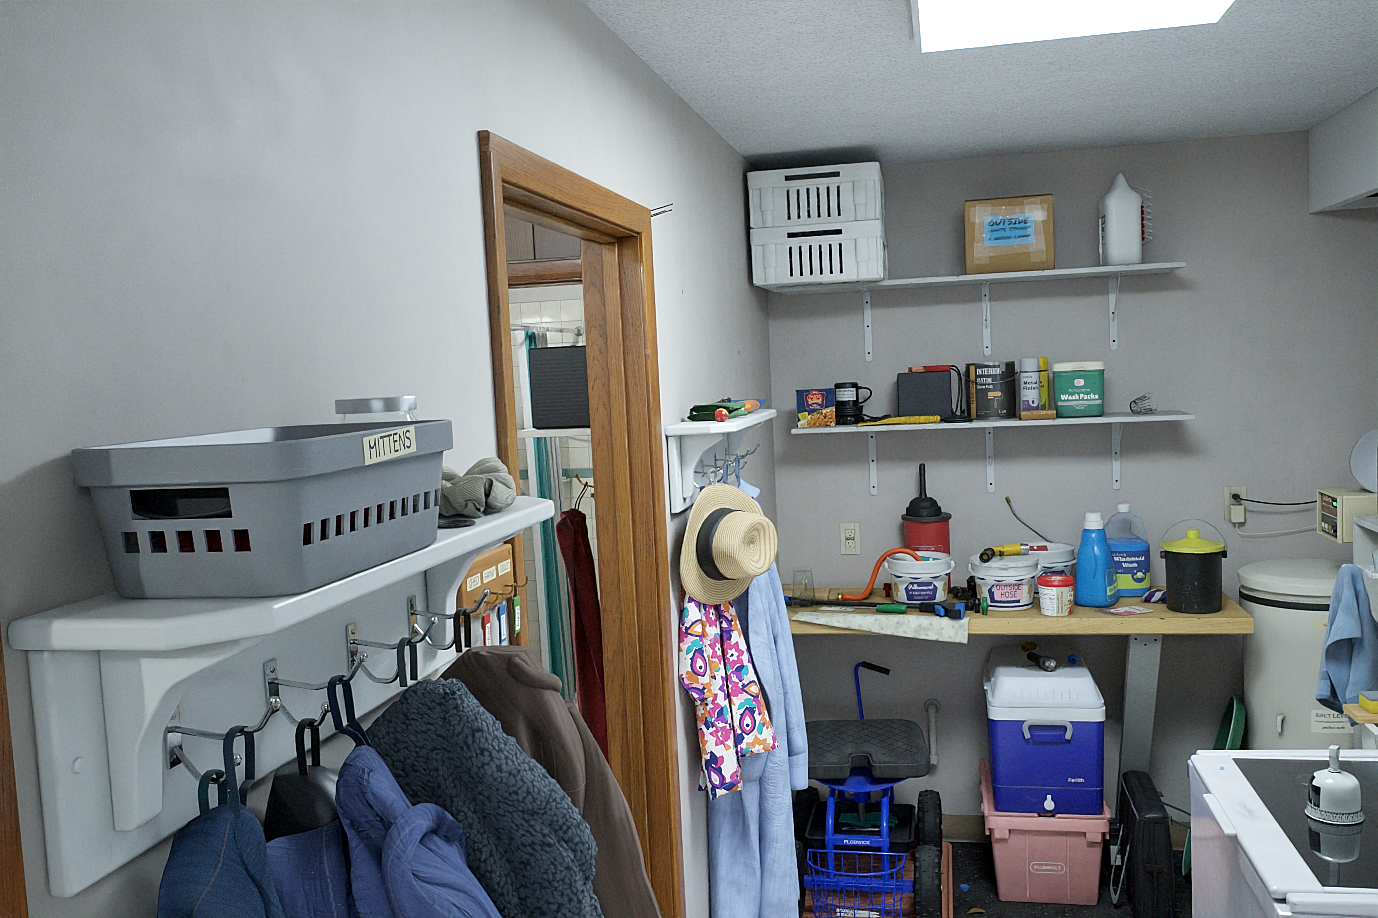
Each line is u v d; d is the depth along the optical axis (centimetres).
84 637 79.2
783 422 435.3
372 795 97.7
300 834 97.3
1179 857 410.7
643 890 138.0
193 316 101.7
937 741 433.6
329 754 121.5
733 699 280.9
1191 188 399.1
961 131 362.5
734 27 238.3
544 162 188.2
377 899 93.4
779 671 299.8
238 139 109.1
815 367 431.0
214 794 99.1
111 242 92.0
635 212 243.7
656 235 267.5
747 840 298.7
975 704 429.5
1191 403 405.0
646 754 261.0
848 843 372.6
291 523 83.4
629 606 257.7
